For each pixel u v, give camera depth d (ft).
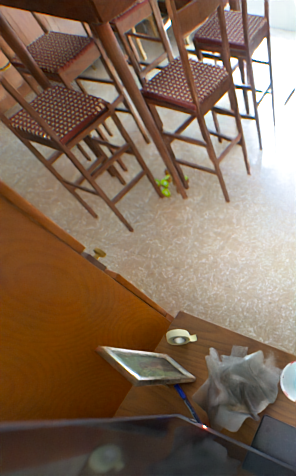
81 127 3.050
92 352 1.344
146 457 0.605
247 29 3.426
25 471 0.379
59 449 0.479
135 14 4.099
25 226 0.873
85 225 4.435
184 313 1.729
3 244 0.836
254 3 6.363
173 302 3.861
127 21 4.044
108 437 0.627
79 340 1.243
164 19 7.003
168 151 3.996
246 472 0.808
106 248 4.249
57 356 1.165
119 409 1.512
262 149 5.016
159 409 1.507
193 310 3.806
